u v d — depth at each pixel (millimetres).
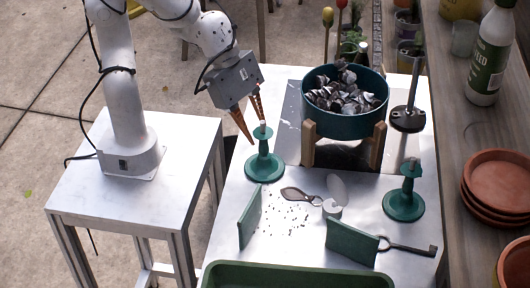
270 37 3486
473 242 770
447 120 966
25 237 2360
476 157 830
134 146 1361
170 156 1453
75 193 1363
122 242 2337
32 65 3339
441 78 1057
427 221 1287
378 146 1358
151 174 1399
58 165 2688
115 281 2192
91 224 1334
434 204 1325
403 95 1636
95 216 1307
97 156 1385
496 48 906
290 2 3813
